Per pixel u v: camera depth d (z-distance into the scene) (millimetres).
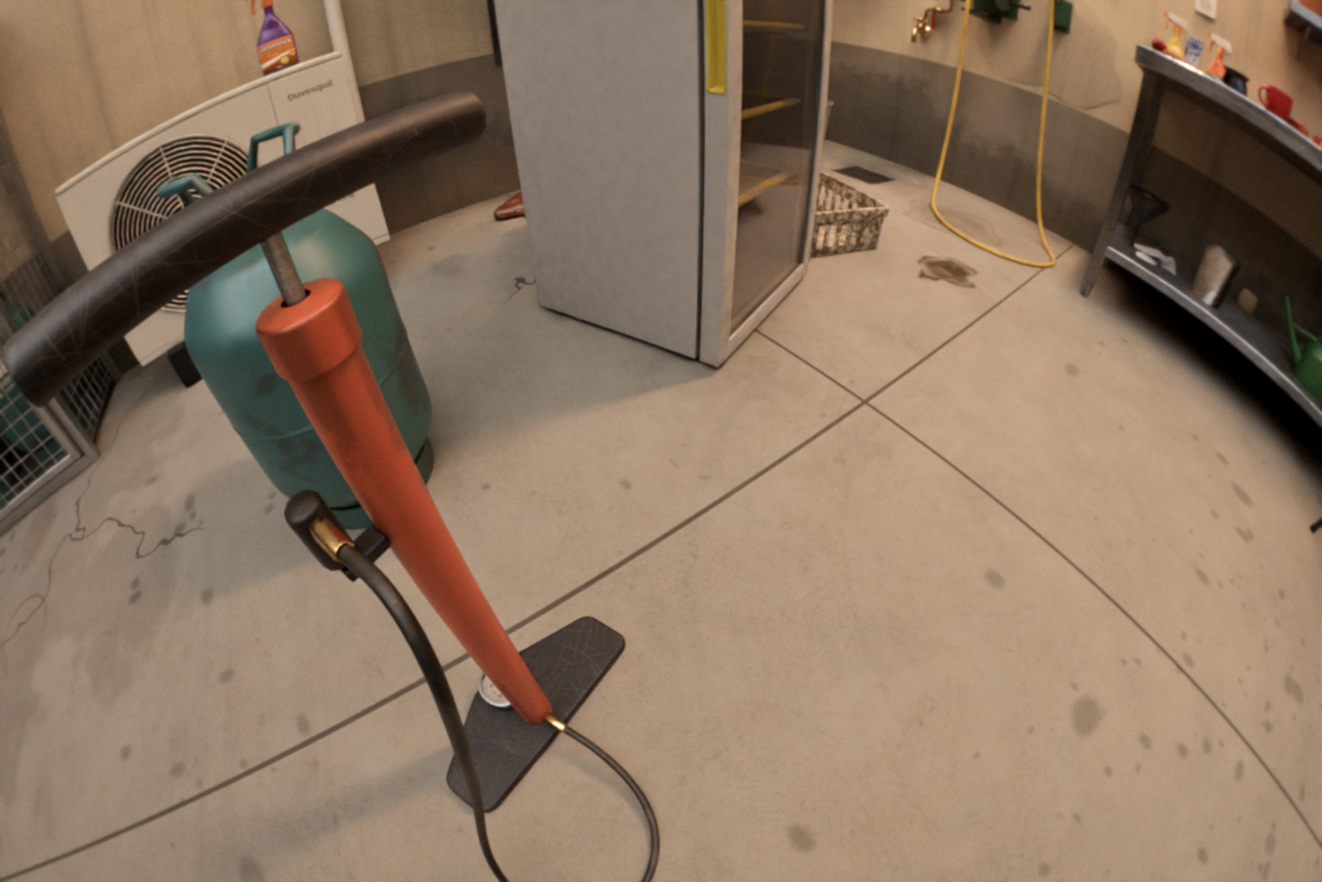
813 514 761
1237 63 524
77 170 808
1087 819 387
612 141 780
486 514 796
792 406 924
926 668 579
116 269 109
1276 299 811
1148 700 467
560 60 716
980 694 541
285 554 753
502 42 740
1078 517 704
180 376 1094
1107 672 516
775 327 1097
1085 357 1013
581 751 550
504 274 1336
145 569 727
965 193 1830
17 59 434
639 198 831
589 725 572
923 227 1513
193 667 603
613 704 589
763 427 891
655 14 582
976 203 1746
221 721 550
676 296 930
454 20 1283
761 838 465
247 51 969
